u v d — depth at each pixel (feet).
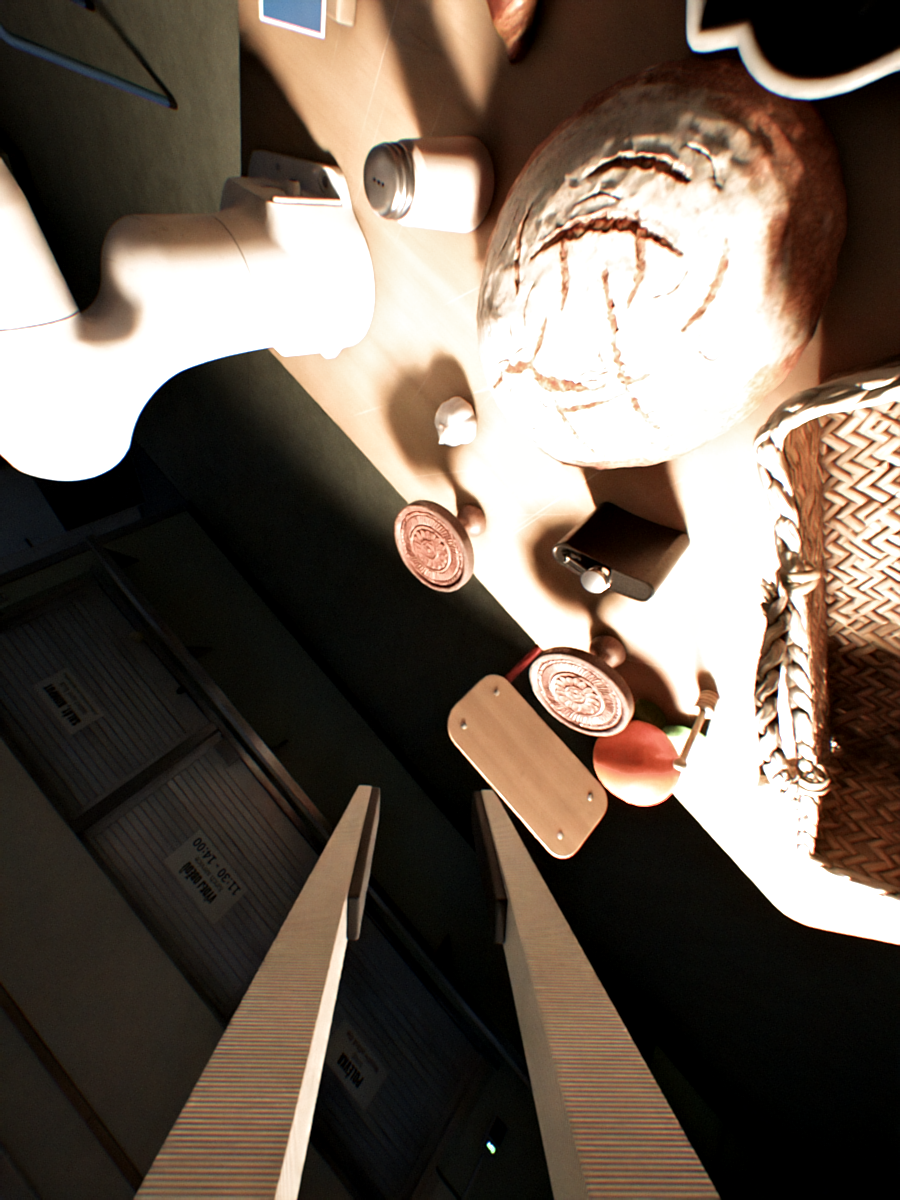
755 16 0.675
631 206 0.757
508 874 0.234
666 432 0.963
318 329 1.551
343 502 6.337
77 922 7.338
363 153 1.318
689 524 1.264
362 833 0.267
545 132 1.008
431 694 7.843
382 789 10.169
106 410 1.171
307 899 0.210
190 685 9.393
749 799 1.662
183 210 5.209
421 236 1.336
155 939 7.624
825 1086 6.125
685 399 0.882
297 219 1.338
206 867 8.737
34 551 13.766
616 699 1.430
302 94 1.346
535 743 2.570
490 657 5.955
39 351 1.009
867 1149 6.278
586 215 0.798
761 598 1.242
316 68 1.276
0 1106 6.269
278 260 1.323
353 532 6.607
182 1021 7.333
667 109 0.712
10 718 8.521
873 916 1.570
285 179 1.519
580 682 1.497
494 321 1.026
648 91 0.730
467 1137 8.146
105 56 4.697
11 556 13.304
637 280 0.792
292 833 9.549
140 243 1.109
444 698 7.578
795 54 0.620
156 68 4.316
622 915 7.491
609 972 9.374
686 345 0.819
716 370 0.829
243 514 9.271
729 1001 6.636
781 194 0.685
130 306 1.149
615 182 0.760
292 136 1.446
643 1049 8.557
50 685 8.984
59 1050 6.692
